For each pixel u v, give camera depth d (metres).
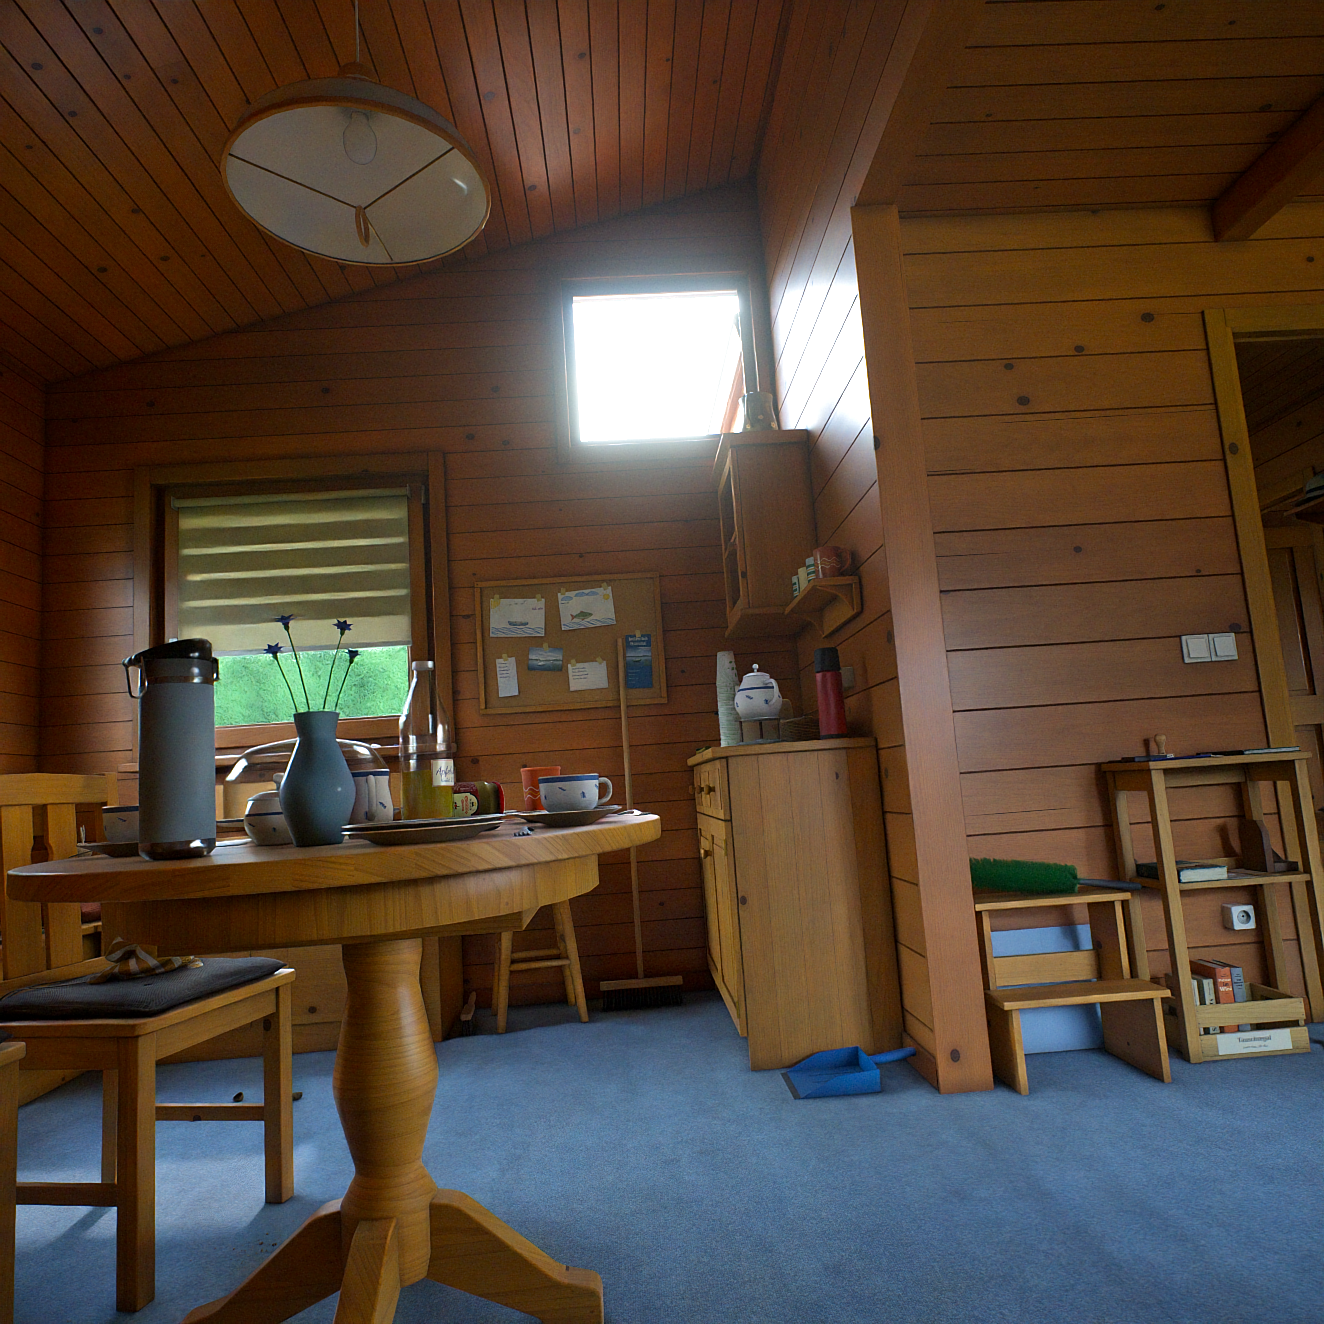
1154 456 2.752
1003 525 2.705
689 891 3.509
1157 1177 1.681
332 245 1.727
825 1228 1.577
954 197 2.735
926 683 2.314
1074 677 2.653
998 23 2.103
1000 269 2.814
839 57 2.533
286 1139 1.857
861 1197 1.683
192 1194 1.903
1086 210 2.846
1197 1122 1.917
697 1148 1.962
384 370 3.736
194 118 2.711
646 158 3.567
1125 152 2.585
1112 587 2.693
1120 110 2.415
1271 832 2.616
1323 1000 2.340
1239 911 2.554
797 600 2.883
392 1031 1.328
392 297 3.779
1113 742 2.632
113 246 3.087
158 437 3.663
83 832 3.205
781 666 3.638
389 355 3.745
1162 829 2.352
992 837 2.583
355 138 1.543
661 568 3.672
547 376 3.760
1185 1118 1.942
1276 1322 1.236
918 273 2.801
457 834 1.053
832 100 2.632
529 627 3.605
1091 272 2.824
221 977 1.721
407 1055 1.328
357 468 3.662
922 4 1.900
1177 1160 1.745
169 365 3.704
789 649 3.648
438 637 3.585
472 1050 2.850
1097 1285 1.351
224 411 3.690
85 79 2.479
